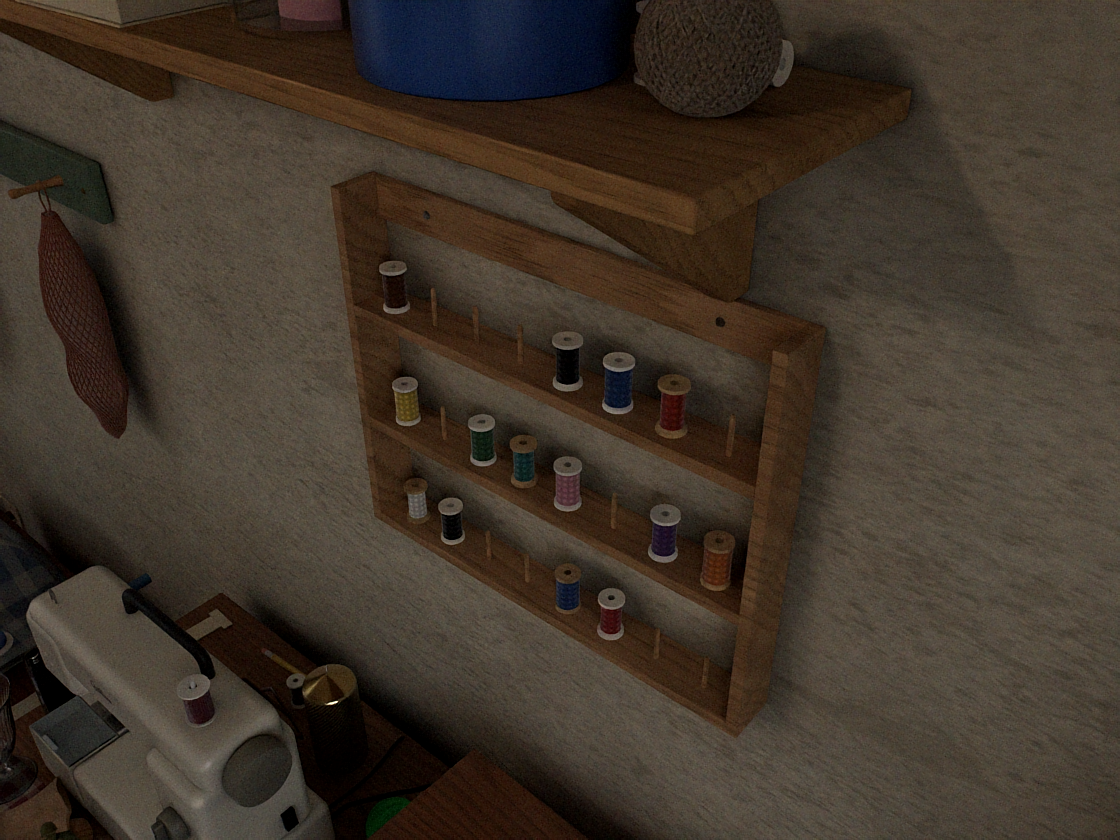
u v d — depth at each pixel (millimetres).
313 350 1140
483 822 1067
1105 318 566
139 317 1408
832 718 849
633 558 849
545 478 940
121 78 1048
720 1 493
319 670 1254
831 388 706
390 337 1012
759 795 959
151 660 1089
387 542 1221
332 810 1251
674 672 909
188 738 1005
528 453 912
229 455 1410
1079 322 576
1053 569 654
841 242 653
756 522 738
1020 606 682
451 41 539
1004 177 569
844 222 645
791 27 612
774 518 743
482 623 1157
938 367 646
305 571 1412
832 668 823
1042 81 535
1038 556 657
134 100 1161
